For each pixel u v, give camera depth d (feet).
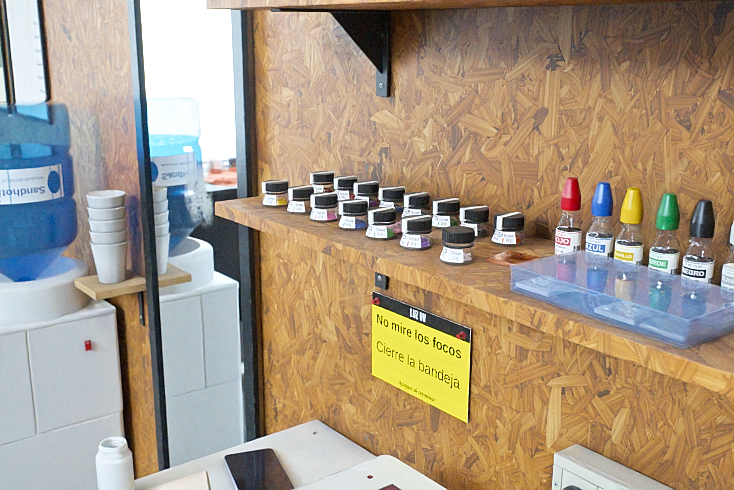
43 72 7.245
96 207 5.923
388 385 4.025
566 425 3.164
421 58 3.485
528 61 3.038
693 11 2.509
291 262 4.557
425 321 3.703
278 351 4.822
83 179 6.978
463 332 3.509
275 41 4.344
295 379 4.717
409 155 3.641
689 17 2.522
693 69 2.537
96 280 6.175
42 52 7.194
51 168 6.178
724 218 2.532
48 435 6.482
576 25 2.849
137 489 3.864
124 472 3.689
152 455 6.696
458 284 2.543
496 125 3.210
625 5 2.688
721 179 2.521
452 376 3.616
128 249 6.420
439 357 3.665
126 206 6.317
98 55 6.294
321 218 3.326
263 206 3.640
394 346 3.911
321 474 3.997
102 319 6.564
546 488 3.297
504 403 3.411
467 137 3.344
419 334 3.750
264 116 4.545
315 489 3.250
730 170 2.494
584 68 2.850
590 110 2.857
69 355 6.458
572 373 3.101
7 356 6.164
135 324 6.547
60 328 6.370
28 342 6.245
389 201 3.454
